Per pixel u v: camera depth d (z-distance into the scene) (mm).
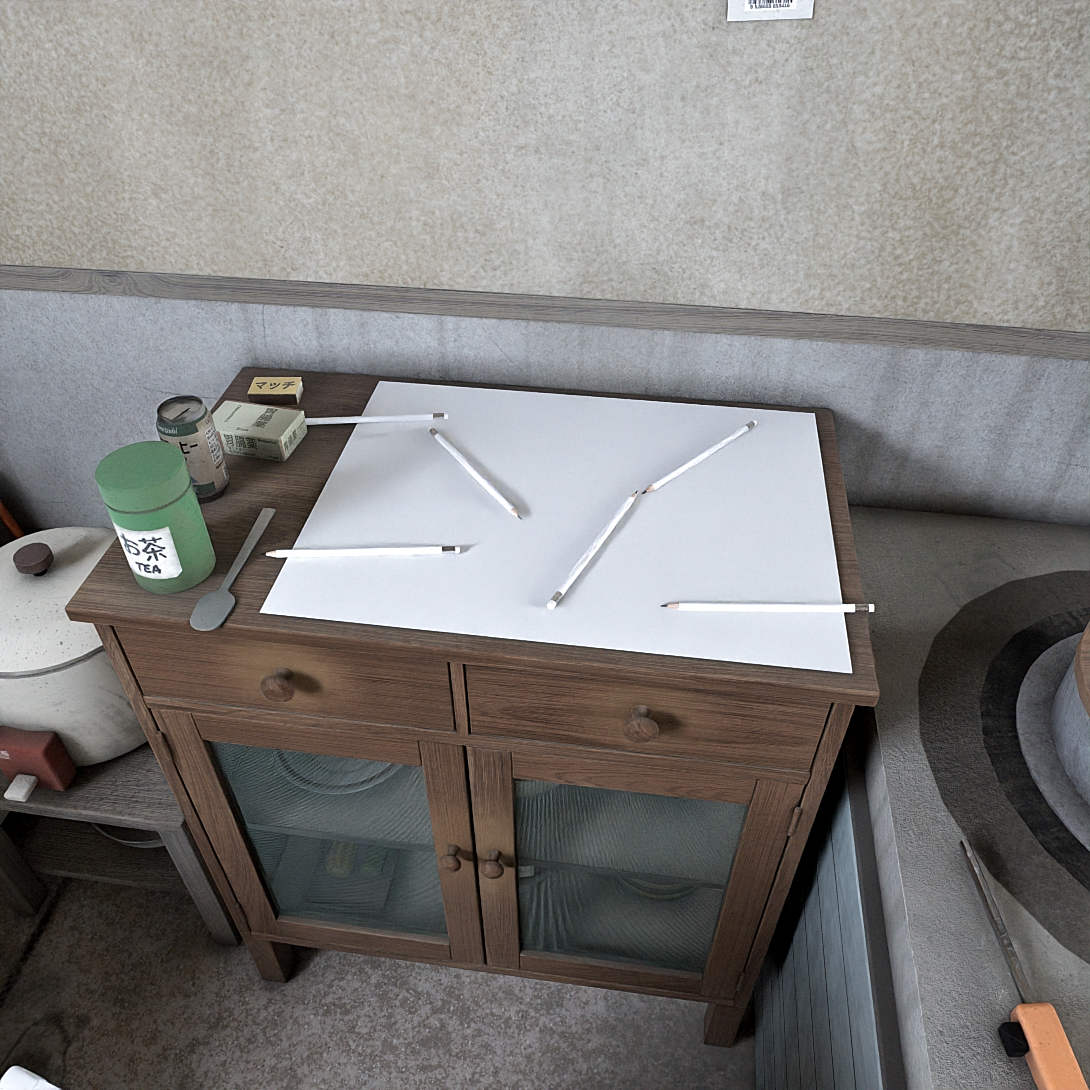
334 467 981
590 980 1212
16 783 1145
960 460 1096
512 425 1040
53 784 1165
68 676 1097
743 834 936
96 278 1095
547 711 847
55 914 1442
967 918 753
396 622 810
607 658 782
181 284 1084
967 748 880
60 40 918
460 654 791
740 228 951
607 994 1352
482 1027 1317
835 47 829
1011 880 778
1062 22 789
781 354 1039
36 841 1452
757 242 958
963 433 1072
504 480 963
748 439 1019
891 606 1025
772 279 982
